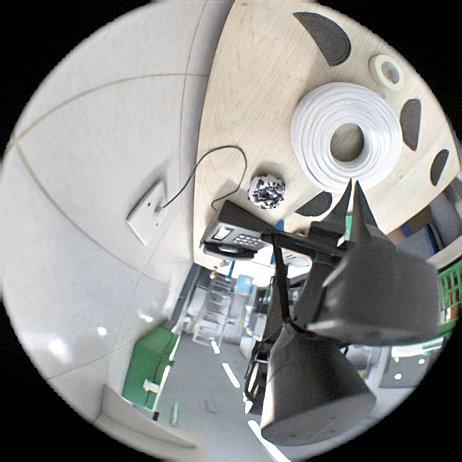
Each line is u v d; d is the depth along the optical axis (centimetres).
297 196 27.2
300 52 6.3
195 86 13.4
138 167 13.4
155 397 16.1
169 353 28.3
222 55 9.0
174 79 9.2
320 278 8.8
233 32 5.4
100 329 11.2
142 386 17.2
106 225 11.5
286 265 53.4
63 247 5.9
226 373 204.3
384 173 11.0
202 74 12.4
